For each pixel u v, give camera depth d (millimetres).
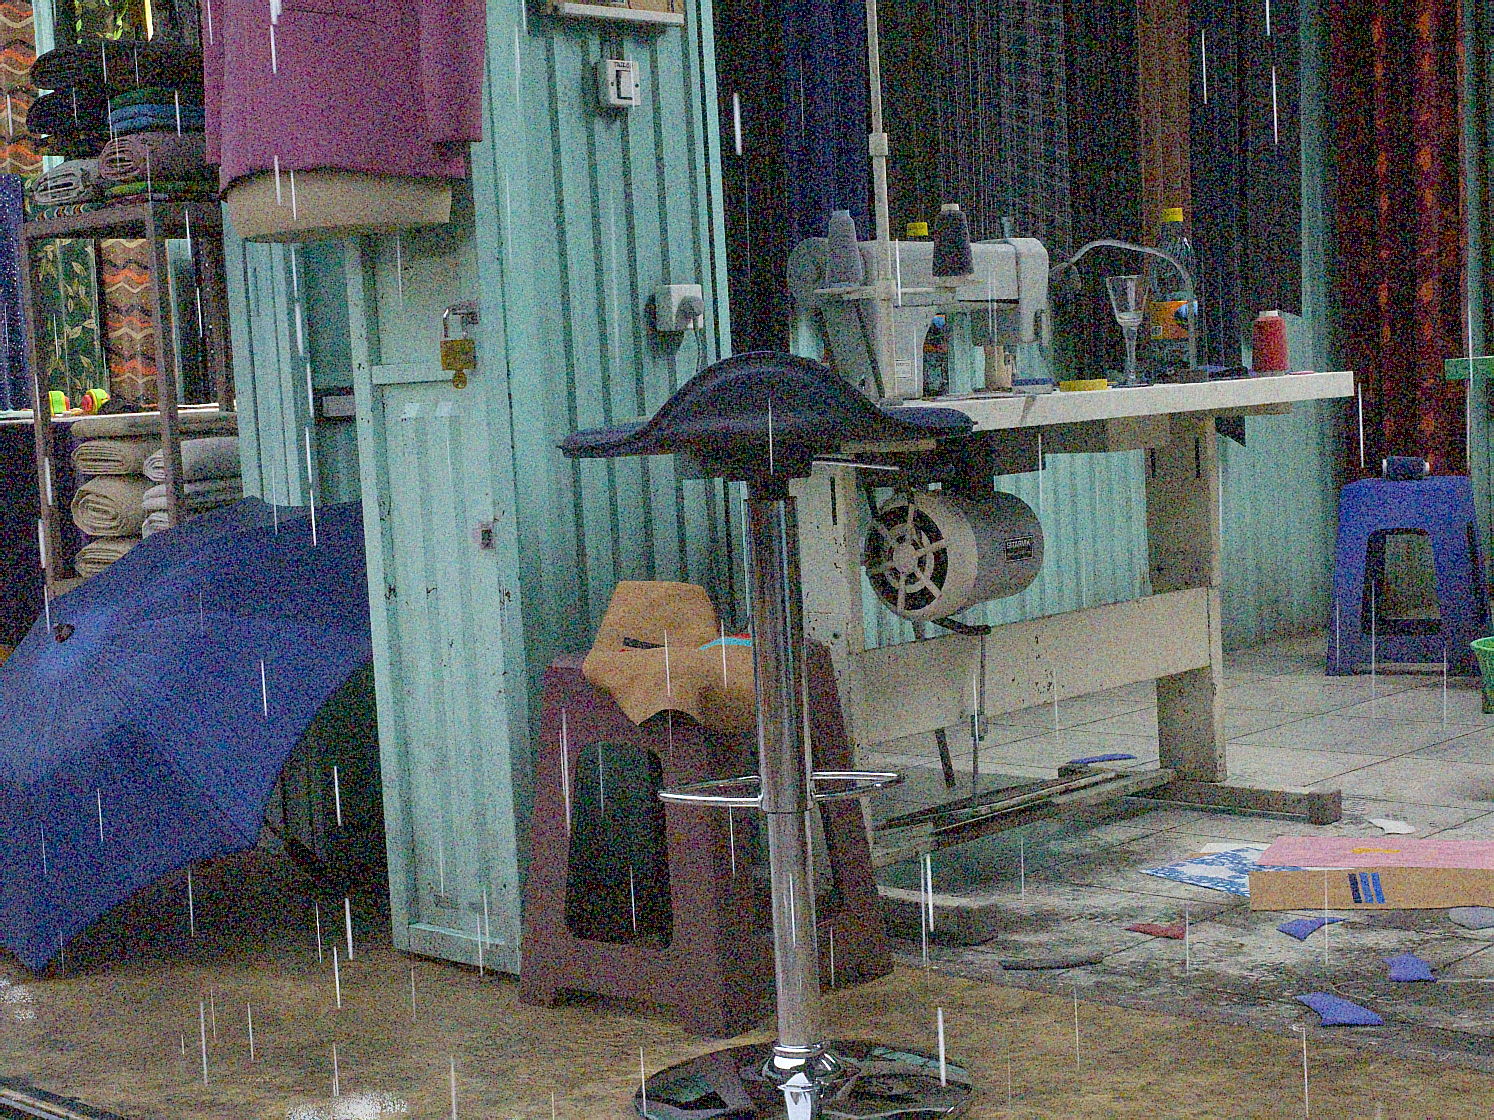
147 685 3464
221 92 3175
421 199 3002
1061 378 5680
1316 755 4609
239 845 3316
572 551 3722
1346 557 5658
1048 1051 2757
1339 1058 2668
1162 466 4118
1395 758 4528
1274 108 6069
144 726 3416
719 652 2959
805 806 2582
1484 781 4248
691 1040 2886
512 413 3552
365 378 3303
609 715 3003
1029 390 3501
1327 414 6563
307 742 4006
